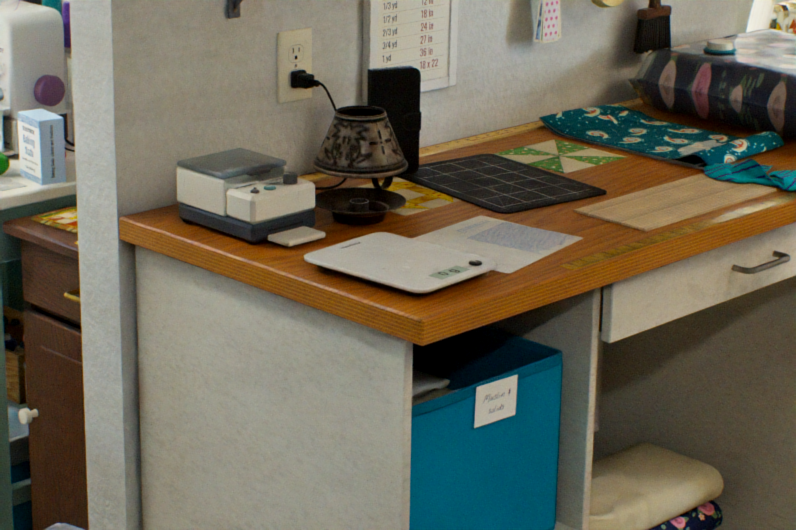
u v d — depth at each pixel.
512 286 2.510
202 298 2.723
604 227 2.782
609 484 3.376
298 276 2.536
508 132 3.319
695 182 3.019
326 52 3.024
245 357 2.679
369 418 2.516
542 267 2.592
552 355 2.750
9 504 3.595
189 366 2.779
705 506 3.461
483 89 3.314
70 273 3.312
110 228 2.815
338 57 3.046
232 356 2.700
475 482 2.658
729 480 3.529
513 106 3.381
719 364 3.490
